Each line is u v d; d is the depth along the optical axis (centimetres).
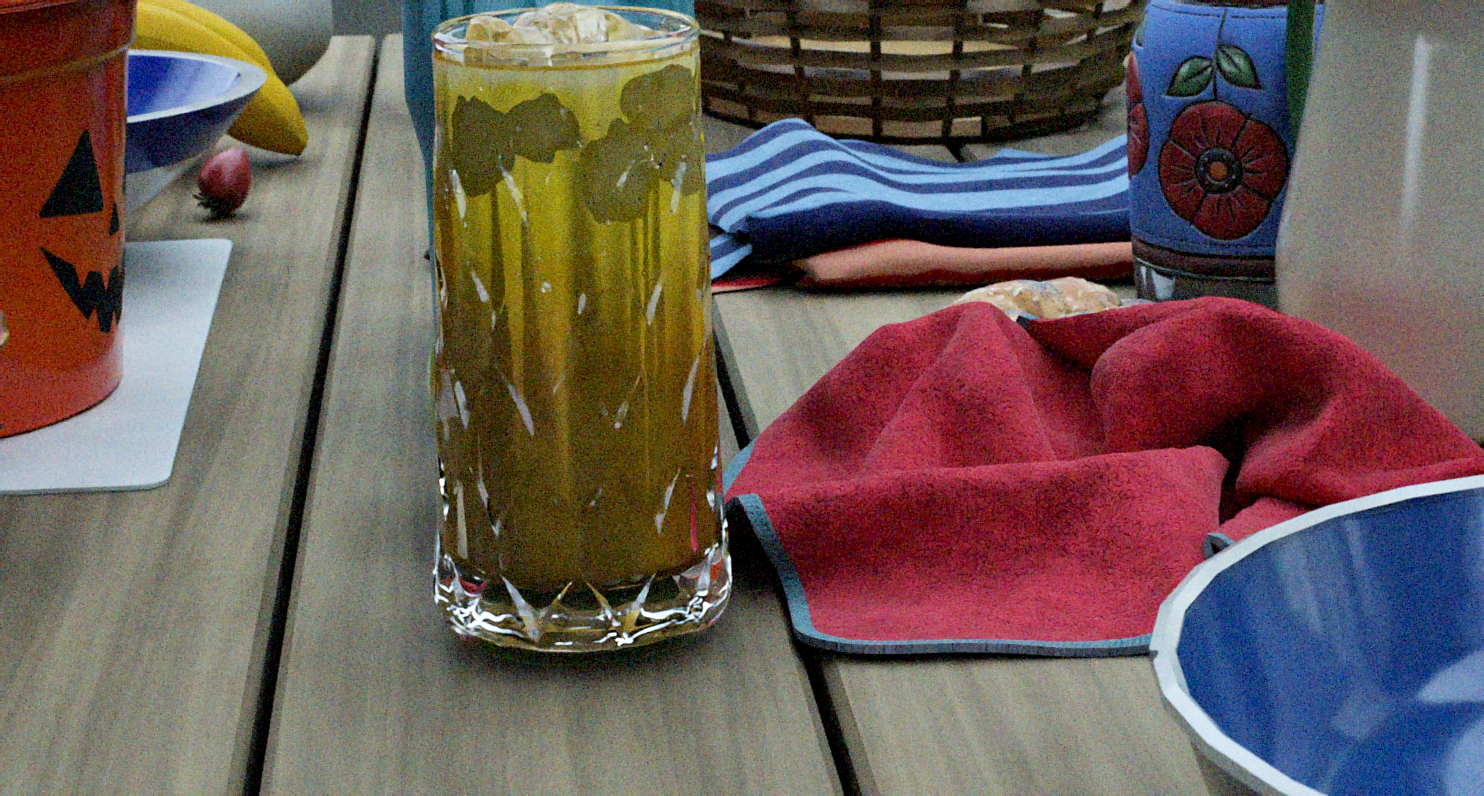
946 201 121.4
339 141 145.4
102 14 96.3
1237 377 85.8
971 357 88.4
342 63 167.5
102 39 96.5
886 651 76.9
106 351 100.5
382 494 91.3
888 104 140.6
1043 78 141.0
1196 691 58.2
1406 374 93.2
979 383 87.6
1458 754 64.6
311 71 165.2
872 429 90.8
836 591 81.4
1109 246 114.9
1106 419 86.6
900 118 140.6
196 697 75.3
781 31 140.6
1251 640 61.9
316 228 126.9
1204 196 105.5
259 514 89.5
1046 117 143.4
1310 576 63.9
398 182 135.7
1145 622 77.9
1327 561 64.3
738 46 143.3
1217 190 105.2
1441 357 92.7
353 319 111.9
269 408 100.6
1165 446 86.6
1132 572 79.5
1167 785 69.0
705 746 71.8
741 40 144.1
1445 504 66.1
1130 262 114.6
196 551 86.3
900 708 74.0
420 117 94.0
